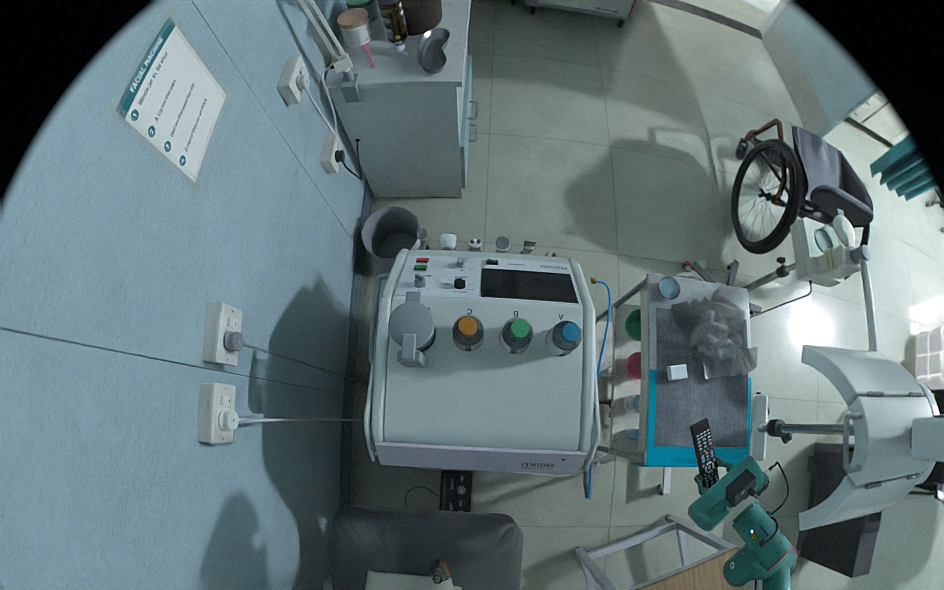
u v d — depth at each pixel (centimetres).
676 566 188.7
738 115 196.5
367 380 191.2
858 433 44.5
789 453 190.3
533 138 195.0
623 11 178.2
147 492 58.1
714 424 110.6
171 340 64.3
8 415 29.2
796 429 93.5
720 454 110.5
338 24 98.1
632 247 193.3
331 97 116.3
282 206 102.6
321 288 141.4
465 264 103.7
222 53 57.1
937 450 34.6
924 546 188.0
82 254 39.6
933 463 43.6
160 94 45.3
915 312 193.2
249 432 97.0
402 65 108.0
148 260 54.8
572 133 195.2
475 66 196.6
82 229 38.5
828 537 165.5
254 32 64.6
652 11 199.3
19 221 26.8
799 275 116.3
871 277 193.7
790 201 141.0
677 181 194.5
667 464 110.2
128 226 48.1
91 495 44.4
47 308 34.8
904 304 193.3
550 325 94.2
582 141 195.1
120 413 51.7
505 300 94.8
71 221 35.9
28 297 31.1
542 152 194.7
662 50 197.8
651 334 111.5
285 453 119.5
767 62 198.7
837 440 190.5
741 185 184.6
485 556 121.5
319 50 100.5
